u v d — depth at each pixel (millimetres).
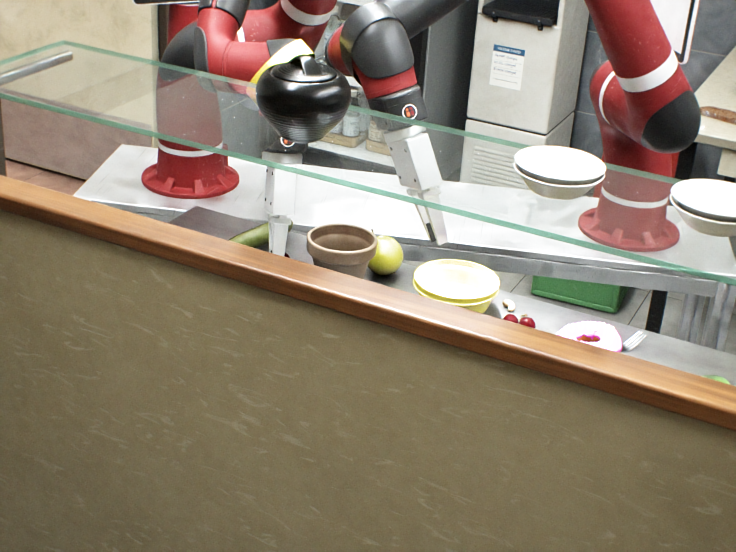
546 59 4186
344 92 1404
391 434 1385
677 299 3938
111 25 4150
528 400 1281
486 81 4321
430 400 1341
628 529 1286
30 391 1649
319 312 1365
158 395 1537
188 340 1475
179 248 1417
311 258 2053
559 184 1305
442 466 1369
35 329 1596
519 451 1312
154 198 2462
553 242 2394
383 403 1373
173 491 1595
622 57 2016
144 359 1523
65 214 1481
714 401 1182
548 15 4232
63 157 4489
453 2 1992
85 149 4423
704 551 1253
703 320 3816
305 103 1376
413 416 1361
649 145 2149
